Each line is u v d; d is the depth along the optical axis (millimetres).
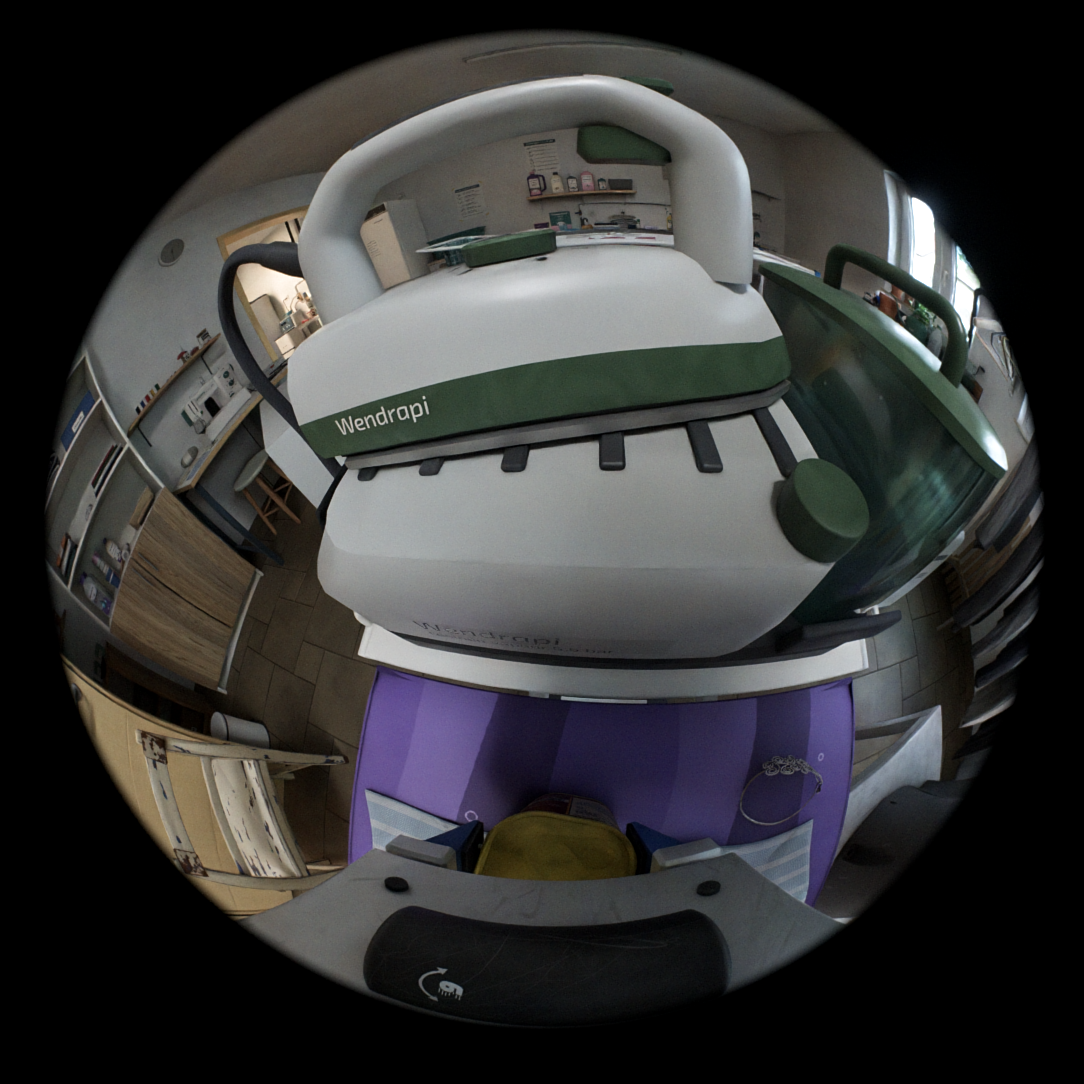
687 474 108
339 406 106
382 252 1858
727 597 90
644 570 91
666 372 100
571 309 85
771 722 141
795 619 150
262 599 1262
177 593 737
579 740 162
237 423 977
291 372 97
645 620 108
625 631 118
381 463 130
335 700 926
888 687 558
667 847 58
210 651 889
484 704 185
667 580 90
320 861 448
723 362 98
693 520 97
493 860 70
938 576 660
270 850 235
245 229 651
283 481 1822
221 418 956
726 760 135
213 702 892
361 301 103
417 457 126
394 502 124
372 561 110
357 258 88
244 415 1012
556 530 103
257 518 1594
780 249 1666
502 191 1784
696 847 53
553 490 113
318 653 1049
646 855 63
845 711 126
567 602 104
